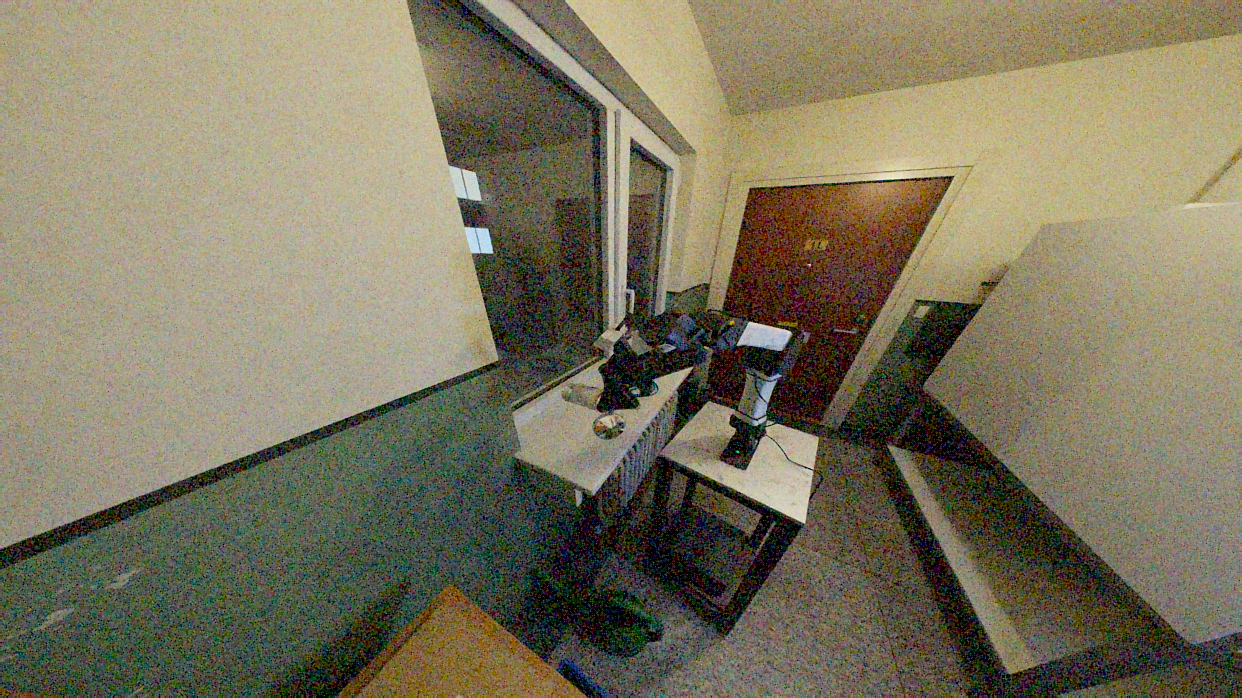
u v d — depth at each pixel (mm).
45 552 223
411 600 545
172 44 213
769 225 1701
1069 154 1118
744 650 903
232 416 287
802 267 1724
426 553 546
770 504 592
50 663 237
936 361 1616
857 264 1599
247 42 239
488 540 699
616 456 698
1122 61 988
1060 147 1120
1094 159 1099
